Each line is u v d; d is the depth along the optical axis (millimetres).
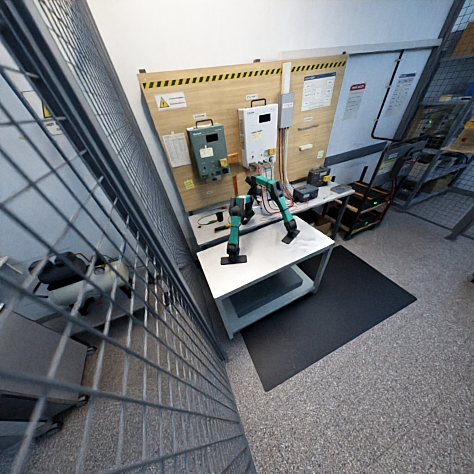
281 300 1598
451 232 2218
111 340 192
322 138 1801
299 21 1235
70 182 1262
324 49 1347
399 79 1830
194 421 1157
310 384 1237
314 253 1243
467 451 951
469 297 1576
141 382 1356
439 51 1742
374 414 1093
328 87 1516
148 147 1322
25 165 1122
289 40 1276
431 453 959
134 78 1085
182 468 1013
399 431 1030
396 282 1769
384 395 1153
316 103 1557
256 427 1106
